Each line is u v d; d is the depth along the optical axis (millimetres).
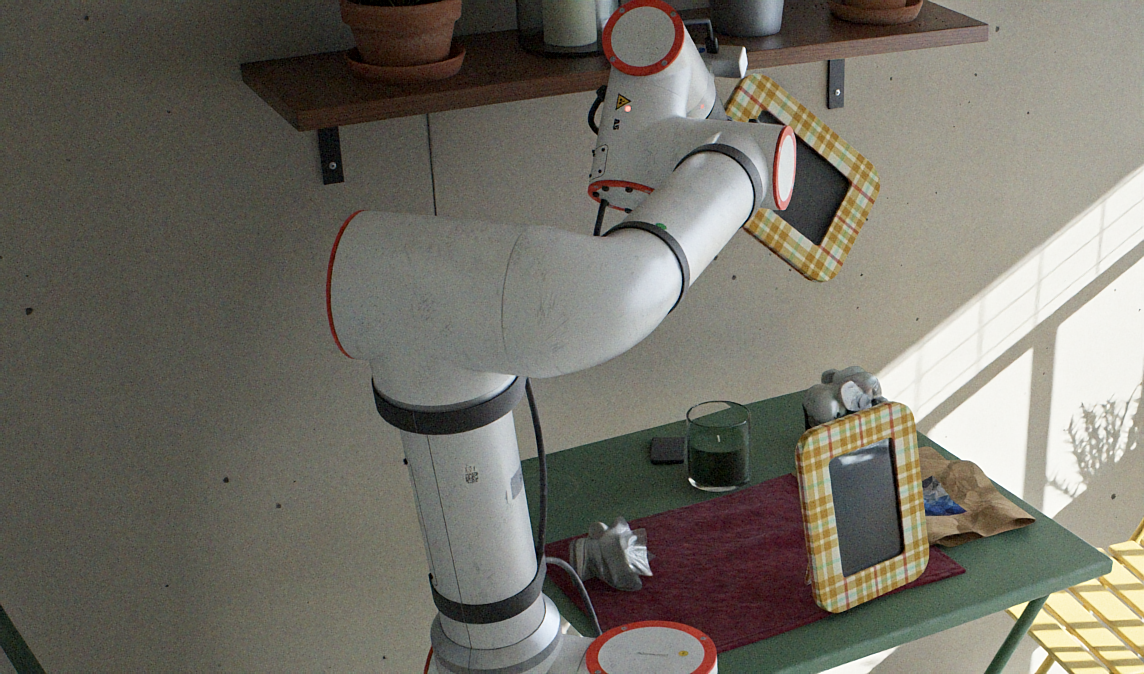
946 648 3041
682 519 2211
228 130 1998
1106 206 2795
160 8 1895
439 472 1457
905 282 2644
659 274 1401
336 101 1854
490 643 1579
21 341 1970
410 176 2147
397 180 2140
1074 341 2887
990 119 2595
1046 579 2143
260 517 2236
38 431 2027
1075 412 2960
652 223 1448
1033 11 2550
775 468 2348
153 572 2186
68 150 1907
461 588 1538
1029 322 2815
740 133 1682
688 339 2478
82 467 2076
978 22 2258
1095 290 2862
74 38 1858
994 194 2662
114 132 1927
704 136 1690
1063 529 2249
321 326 2169
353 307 1350
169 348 2073
